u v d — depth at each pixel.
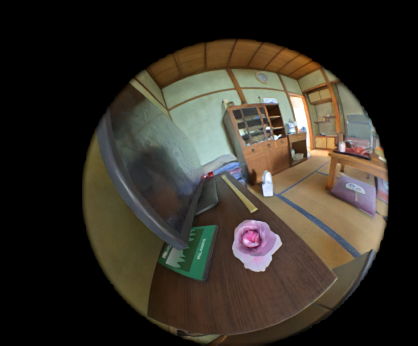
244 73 0.699
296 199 0.759
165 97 0.619
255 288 0.081
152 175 0.114
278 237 0.143
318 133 1.789
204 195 0.438
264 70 0.652
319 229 0.416
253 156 1.149
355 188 0.349
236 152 1.349
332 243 0.286
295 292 0.053
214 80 0.710
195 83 0.656
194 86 0.688
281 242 0.133
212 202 0.335
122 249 0.085
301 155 1.450
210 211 0.315
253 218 0.212
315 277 0.055
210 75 0.624
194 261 0.138
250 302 0.063
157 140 0.150
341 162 0.387
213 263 0.139
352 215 0.290
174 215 0.140
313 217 0.515
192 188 0.302
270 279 0.086
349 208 0.344
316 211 0.539
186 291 0.087
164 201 0.127
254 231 0.142
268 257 0.115
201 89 0.760
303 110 1.539
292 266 0.089
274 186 1.119
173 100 0.713
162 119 0.191
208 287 0.096
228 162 1.058
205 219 0.282
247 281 0.095
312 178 0.910
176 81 0.503
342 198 0.434
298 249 0.107
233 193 0.374
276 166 1.364
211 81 0.710
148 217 0.082
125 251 0.092
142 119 0.085
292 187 0.943
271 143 1.130
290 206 0.723
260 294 0.070
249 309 0.053
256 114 1.201
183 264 0.134
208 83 0.722
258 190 1.187
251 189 1.285
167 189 0.150
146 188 0.092
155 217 0.093
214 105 0.985
